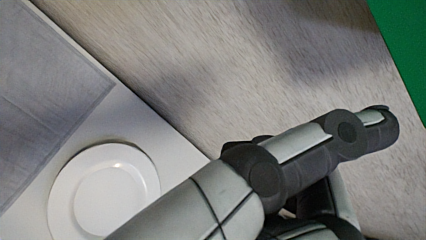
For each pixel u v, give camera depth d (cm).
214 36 36.3
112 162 47.7
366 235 65.1
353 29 28.3
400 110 33.7
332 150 11.0
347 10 27.1
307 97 38.2
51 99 44.1
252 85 40.6
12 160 38.9
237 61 38.1
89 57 50.1
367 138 11.9
